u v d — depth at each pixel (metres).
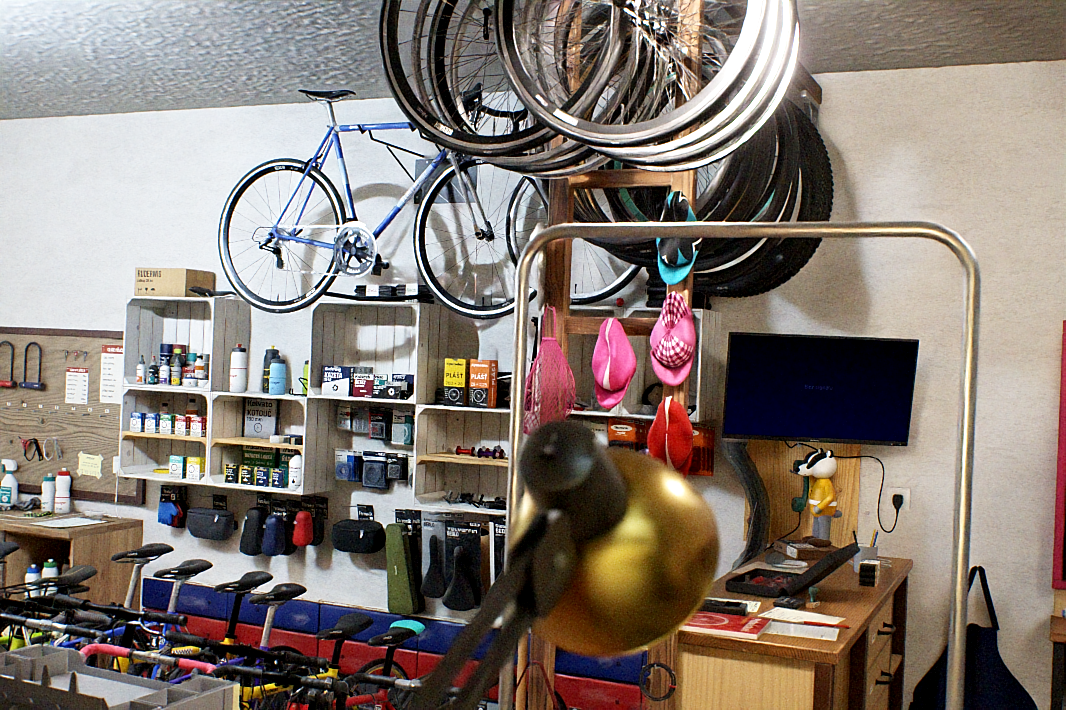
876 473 4.647
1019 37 4.130
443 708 3.474
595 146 2.856
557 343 3.258
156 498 6.078
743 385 4.512
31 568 5.906
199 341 5.966
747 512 4.837
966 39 4.185
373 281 5.578
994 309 4.483
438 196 5.440
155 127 6.115
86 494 6.226
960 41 4.213
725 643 3.160
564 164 3.083
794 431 4.547
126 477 6.130
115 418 6.165
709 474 4.869
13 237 6.502
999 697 4.402
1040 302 4.419
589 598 0.679
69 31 4.580
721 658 3.180
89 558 5.776
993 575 4.471
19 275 6.480
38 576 5.909
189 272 5.745
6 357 6.479
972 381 1.613
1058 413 4.389
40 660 2.949
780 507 4.783
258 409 5.727
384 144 5.161
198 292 5.710
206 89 5.532
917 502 4.584
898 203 4.629
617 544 0.676
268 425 5.702
